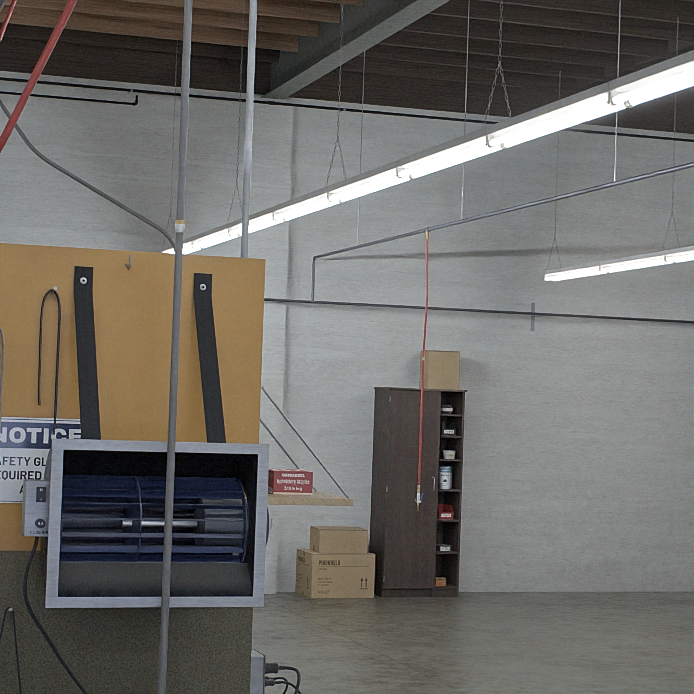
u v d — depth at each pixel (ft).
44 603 11.675
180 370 12.001
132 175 50.084
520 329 53.812
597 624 46.157
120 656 11.829
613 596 53.211
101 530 11.778
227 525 11.440
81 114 49.655
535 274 54.007
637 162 55.192
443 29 45.521
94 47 49.644
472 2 43.632
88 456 11.543
